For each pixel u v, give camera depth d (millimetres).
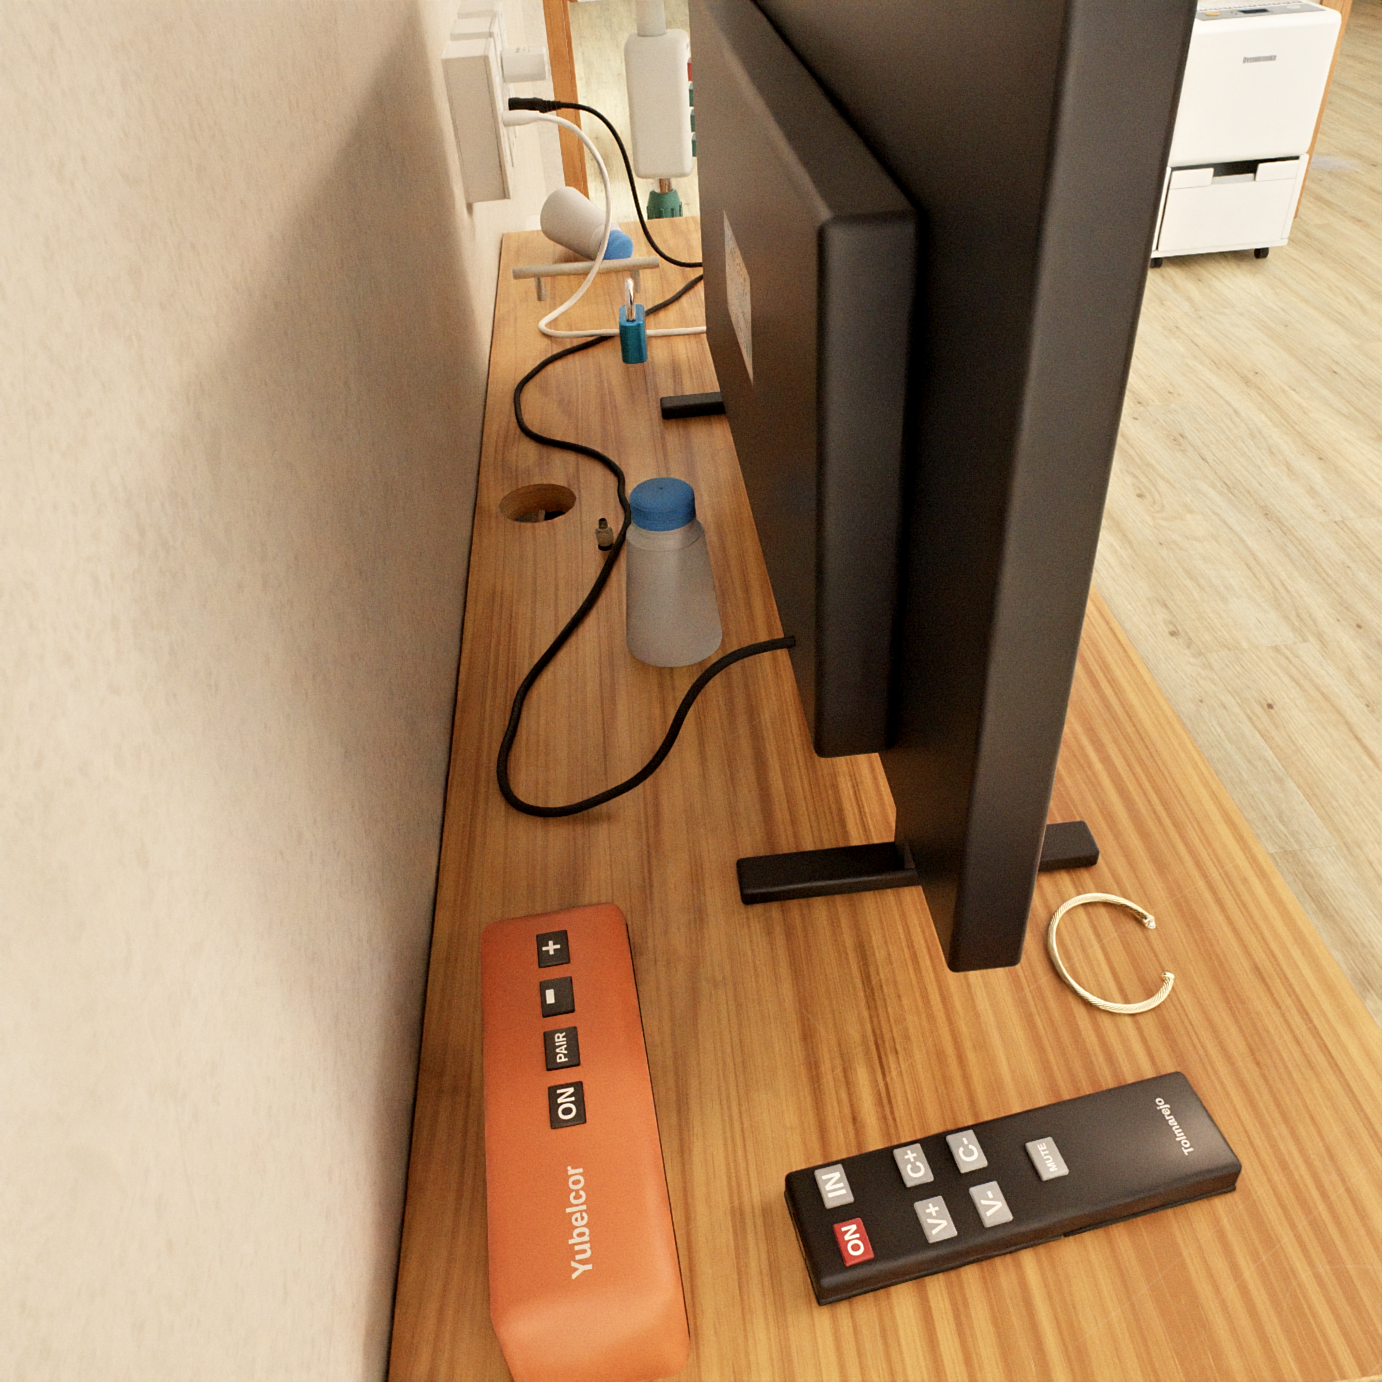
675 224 1400
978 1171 450
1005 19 309
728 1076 508
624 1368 400
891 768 567
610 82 4501
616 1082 432
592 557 838
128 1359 243
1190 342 2383
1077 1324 422
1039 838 444
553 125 2622
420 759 605
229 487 360
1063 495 350
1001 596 372
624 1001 460
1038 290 310
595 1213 394
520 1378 394
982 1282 435
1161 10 270
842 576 489
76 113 281
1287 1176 460
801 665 566
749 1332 426
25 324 246
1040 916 566
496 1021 456
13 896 219
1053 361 322
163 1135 270
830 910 576
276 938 360
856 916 572
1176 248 2647
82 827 247
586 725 695
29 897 224
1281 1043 505
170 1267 266
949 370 396
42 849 231
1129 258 306
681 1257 449
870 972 546
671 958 559
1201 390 2215
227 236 384
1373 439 2034
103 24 302
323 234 515
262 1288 319
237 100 410
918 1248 428
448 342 866
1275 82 2448
